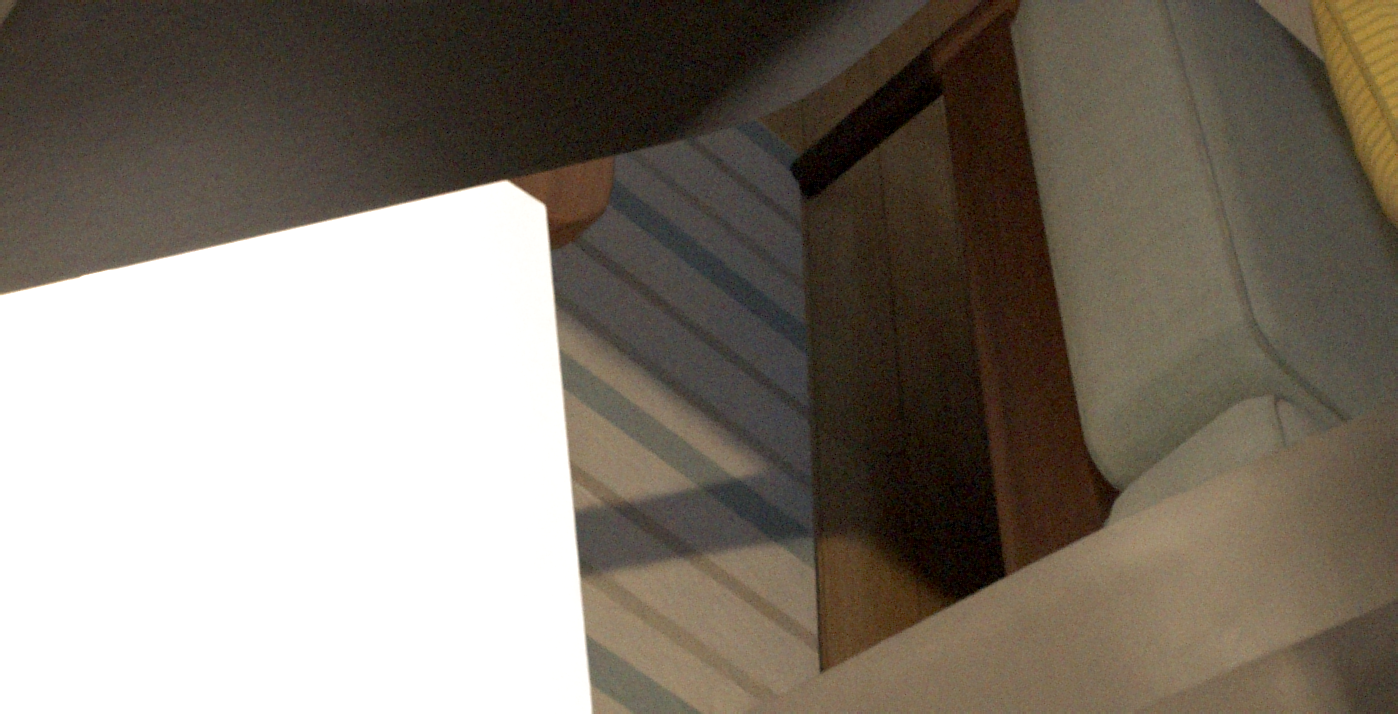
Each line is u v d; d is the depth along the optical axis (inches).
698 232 85.28
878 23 2.89
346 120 2.46
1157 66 76.87
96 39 2.04
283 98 2.33
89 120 2.19
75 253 2.50
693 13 2.59
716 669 69.31
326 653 4.02
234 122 2.34
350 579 4.18
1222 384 66.15
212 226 2.60
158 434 4.06
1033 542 68.85
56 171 2.27
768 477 78.09
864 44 2.95
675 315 80.44
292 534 4.14
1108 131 76.24
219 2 2.07
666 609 69.43
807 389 83.69
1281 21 142.53
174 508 3.98
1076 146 77.21
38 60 2.03
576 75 2.62
